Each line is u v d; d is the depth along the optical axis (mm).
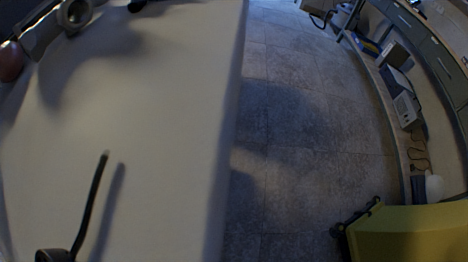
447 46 250
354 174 800
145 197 52
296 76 1113
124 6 131
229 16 115
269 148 841
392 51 867
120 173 54
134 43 92
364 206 706
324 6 1711
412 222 280
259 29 1382
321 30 1583
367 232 440
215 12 117
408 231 259
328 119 964
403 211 386
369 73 1017
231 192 724
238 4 130
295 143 866
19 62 66
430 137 719
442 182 441
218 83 79
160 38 95
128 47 90
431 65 412
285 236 637
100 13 128
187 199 54
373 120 1014
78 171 51
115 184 52
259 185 749
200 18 110
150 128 65
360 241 465
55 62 85
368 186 766
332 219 676
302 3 1766
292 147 854
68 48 94
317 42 1411
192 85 77
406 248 240
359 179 786
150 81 77
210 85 78
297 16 1681
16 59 58
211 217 52
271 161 809
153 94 73
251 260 576
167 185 55
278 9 1715
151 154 60
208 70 82
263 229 651
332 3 1628
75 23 86
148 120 66
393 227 344
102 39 97
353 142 902
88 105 67
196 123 68
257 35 1323
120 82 75
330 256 577
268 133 880
